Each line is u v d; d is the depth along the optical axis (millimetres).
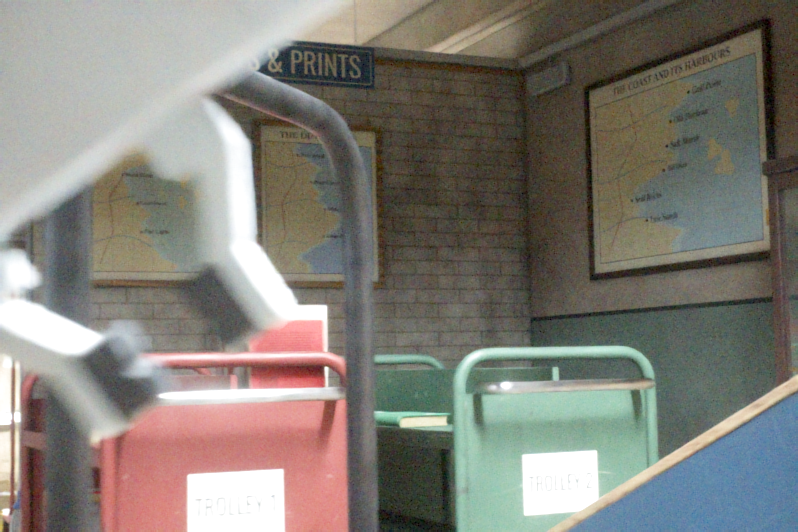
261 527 2122
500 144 6964
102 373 255
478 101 6928
